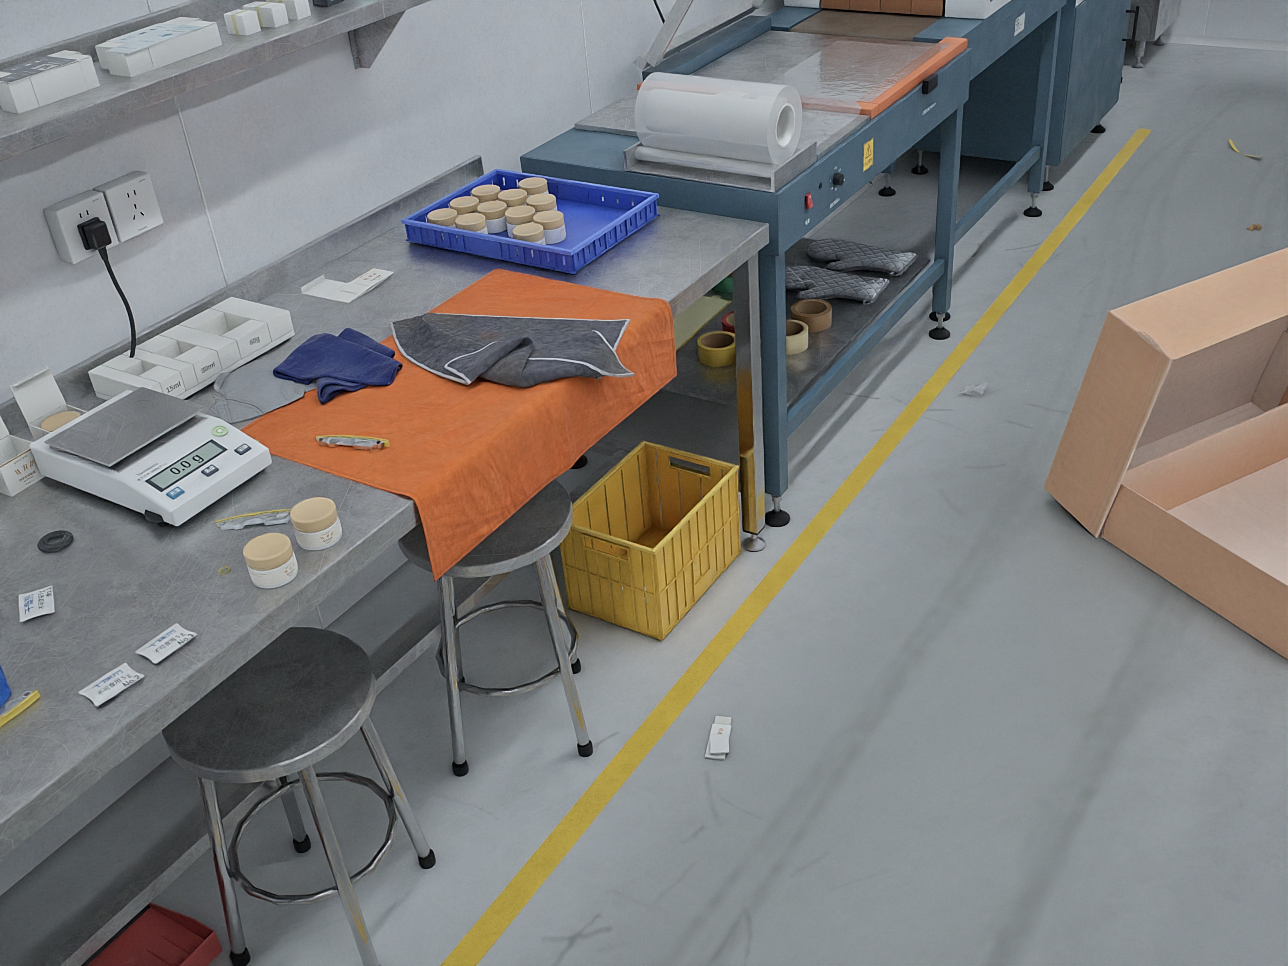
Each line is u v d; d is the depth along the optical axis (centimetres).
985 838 209.8
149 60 184.2
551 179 256.6
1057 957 190.4
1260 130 473.2
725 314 312.6
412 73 251.1
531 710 243.3
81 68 176.6
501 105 276.6
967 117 439.1
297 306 225.6
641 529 286.3
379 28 231.1
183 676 143.9
